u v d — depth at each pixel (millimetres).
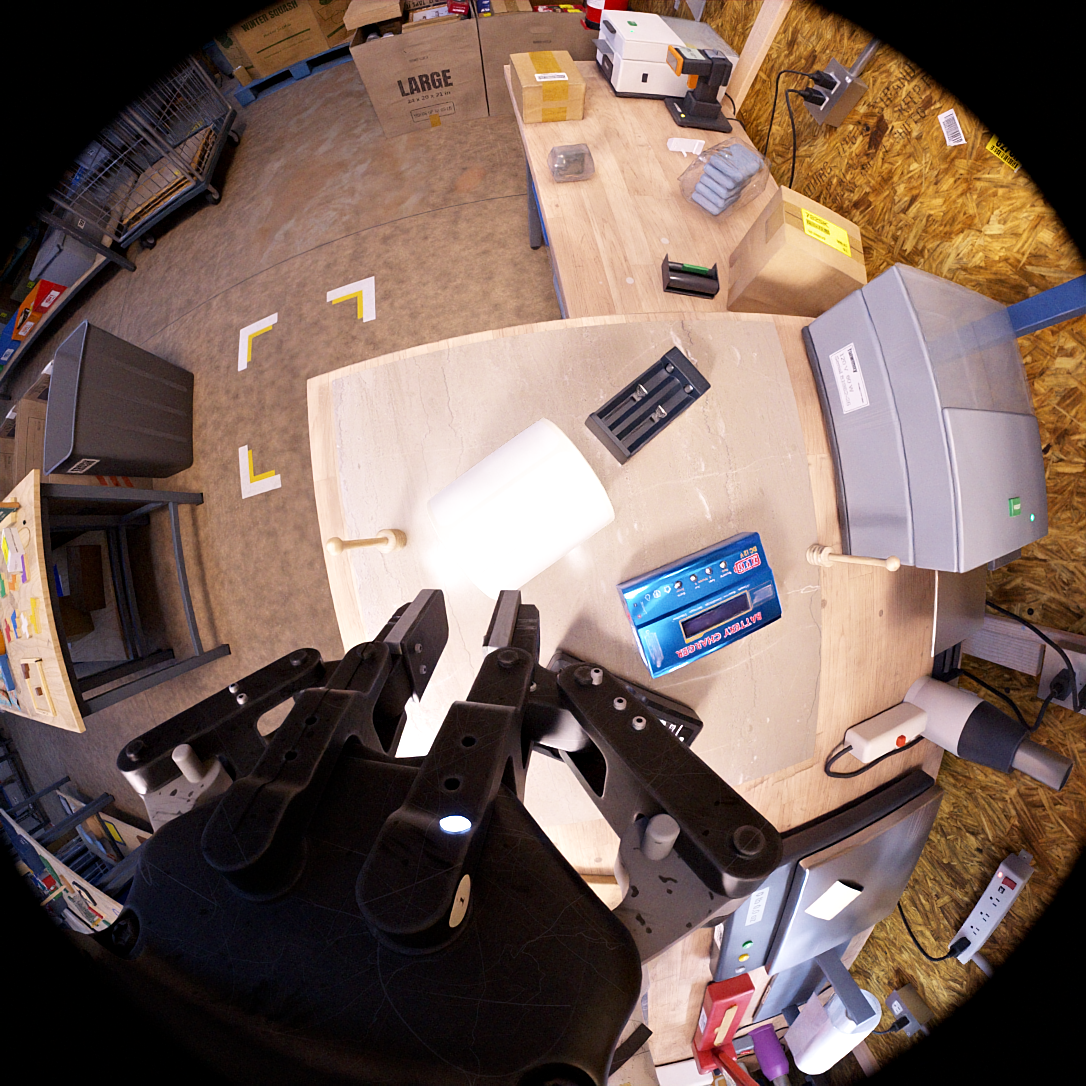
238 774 63
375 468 318
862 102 204
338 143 1066
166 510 1200
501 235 1138
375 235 1127
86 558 938
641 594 299
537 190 475
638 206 464
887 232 319
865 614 333
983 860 233
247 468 1193
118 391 757
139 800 1328
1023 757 162
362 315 1156
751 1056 453
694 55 282
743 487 322
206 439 1181
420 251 1139
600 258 473
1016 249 142
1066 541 188
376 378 311
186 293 1117
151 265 1086
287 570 1225
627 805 60
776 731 341
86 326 558
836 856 284
